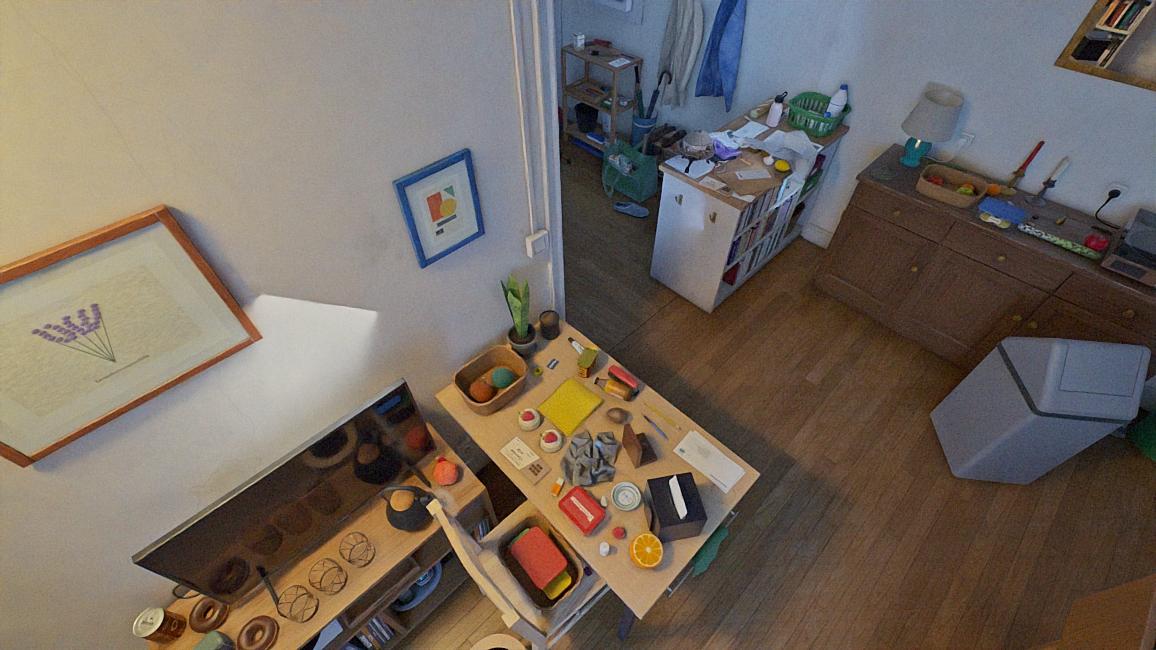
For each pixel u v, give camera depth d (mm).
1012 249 2378
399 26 1115
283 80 1014
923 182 2550
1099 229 2355
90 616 1382
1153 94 2117
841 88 2870
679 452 1776
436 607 2122
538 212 1790
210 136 978
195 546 1274
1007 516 2353
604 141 4350
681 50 3494
